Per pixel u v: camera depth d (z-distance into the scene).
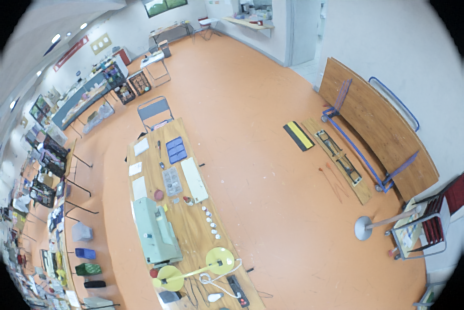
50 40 1.011
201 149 2.258
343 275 1.120
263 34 3.036
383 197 1.439
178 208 1.085
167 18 4.599
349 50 1.432
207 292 0.754
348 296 0.941
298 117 2.312
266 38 3.039
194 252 0.911
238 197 1.834
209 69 3.430
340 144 1.965
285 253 1.425
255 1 3.754
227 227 1.672
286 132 2.199
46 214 2.026
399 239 0.927
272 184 1.852
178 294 0.730
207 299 0.729
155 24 4.583
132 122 2.893
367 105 1.421
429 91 0.535
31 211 2.155
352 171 1.669
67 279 0.689
